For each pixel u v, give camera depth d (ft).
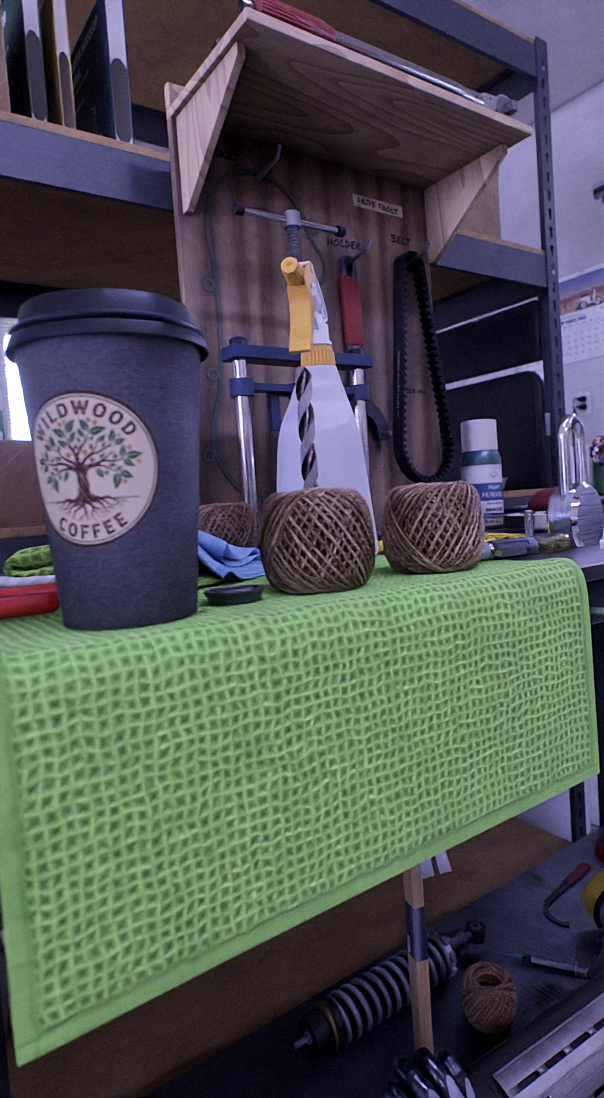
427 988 2.662
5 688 0.797
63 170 2.755
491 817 1.278
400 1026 2.940
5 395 11.906
